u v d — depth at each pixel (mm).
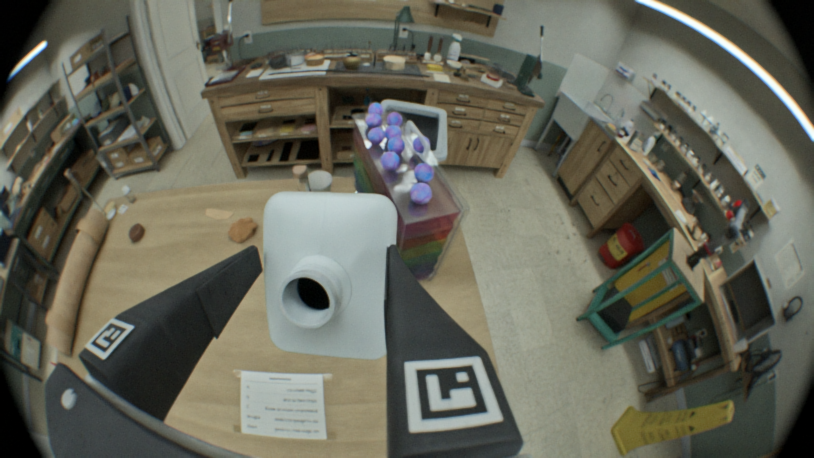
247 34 1426
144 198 673
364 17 1559
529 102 1689
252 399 427
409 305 67
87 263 417
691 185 1319
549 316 1620
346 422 444
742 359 537
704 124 980
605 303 1354
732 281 841
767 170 499
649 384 1305
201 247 617
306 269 99
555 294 1734
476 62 2007
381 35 1726
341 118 1809
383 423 455
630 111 1866
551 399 1268
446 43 1839
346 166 2209
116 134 1404
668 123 1447
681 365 1017
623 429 1034
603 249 2002
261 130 1746
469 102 1675
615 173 1743
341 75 1411
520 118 1851
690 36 832
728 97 714
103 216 512
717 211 1067
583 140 2061
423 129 1701
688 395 1072
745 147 685
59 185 1044
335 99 2004
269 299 120
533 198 2336
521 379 1343
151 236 595
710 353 983
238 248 640
